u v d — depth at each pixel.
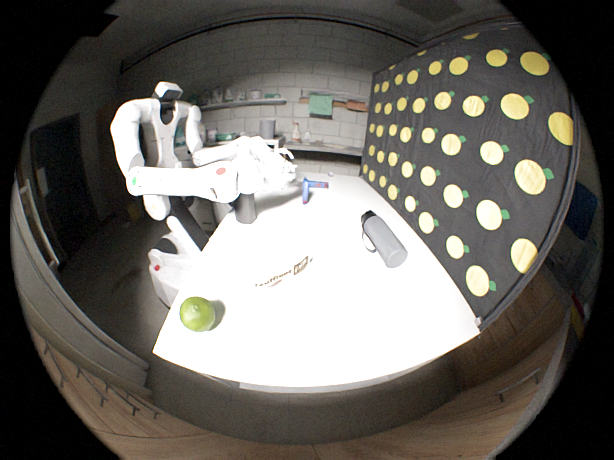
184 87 1.422
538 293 0.201
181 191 0.381
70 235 1.069
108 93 0.825
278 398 0.580
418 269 0.439
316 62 1.438
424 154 0.537
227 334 0.259
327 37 1.217
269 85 1.593
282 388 0.504
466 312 0.290
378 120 0.900
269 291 0.360
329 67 1.476
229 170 0.392
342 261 0.461
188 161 1.315
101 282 0.808
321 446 0.273
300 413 0.514
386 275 0.420
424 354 0.226
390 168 0.819
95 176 1.219
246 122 1.838
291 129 1.926
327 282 0.395
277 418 0.478
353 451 0.193
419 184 0.589
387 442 0.199
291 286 0.377
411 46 1.143
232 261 0.425
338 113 1.819
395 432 0.267
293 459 0.164
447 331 0.258
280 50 1.322
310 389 0.509
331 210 0.722
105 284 0.817
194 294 0.319
